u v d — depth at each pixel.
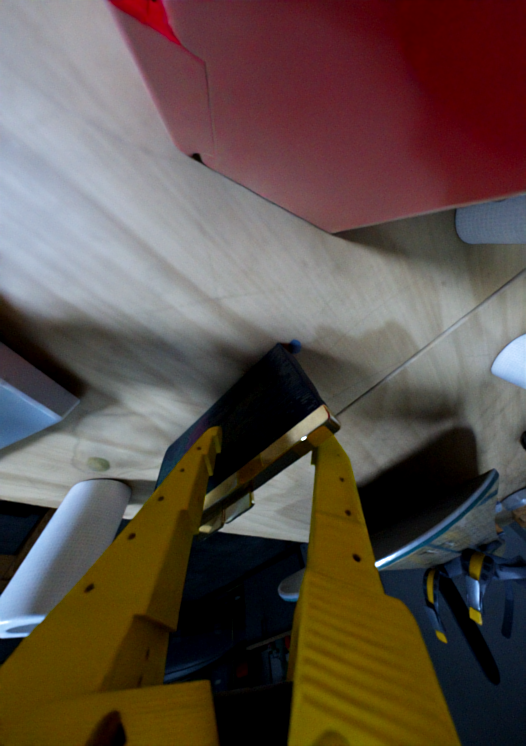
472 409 0.213
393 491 0.303
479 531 0.391
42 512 1.261
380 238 0.098
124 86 0.059
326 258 0.098
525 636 1.788
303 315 0.113
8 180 0.064
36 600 0.097
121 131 0.064
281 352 0.105
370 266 0.105
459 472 0.321
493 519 0.345
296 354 0.126
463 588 2.198
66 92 0.057
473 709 1.759
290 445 0.068
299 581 0.179
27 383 0.088
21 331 0.089
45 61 0.054
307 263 0.098
